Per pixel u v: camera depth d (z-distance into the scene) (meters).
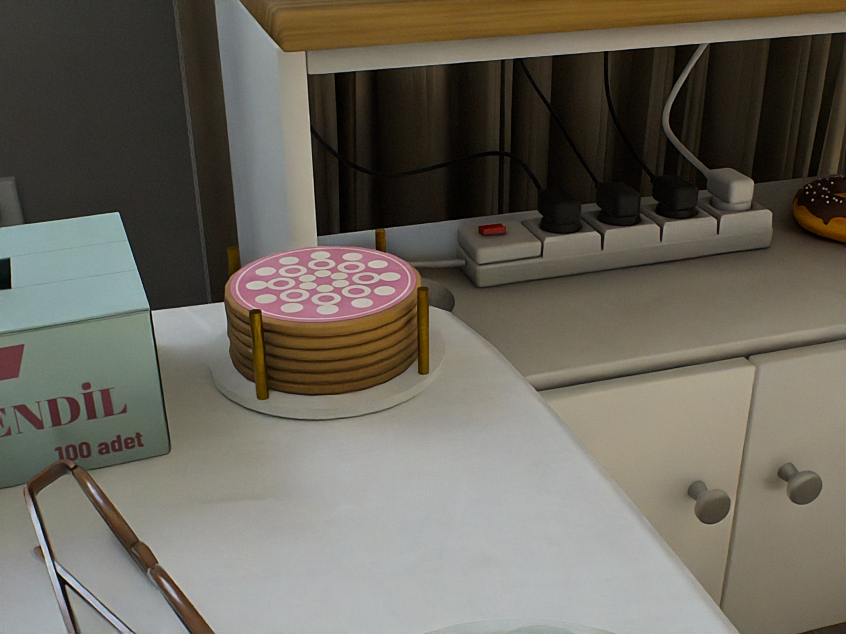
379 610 0.348
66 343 0.396
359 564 0.369
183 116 1.298
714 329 0.817
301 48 0.584
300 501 0.403
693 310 0.849
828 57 1.192
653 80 1.122
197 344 0.523
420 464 0.425
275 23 0.584
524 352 0.787
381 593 0.355
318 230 1.084
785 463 0.840
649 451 0.791
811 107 1.192
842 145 1.272
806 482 0.813
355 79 1.028
